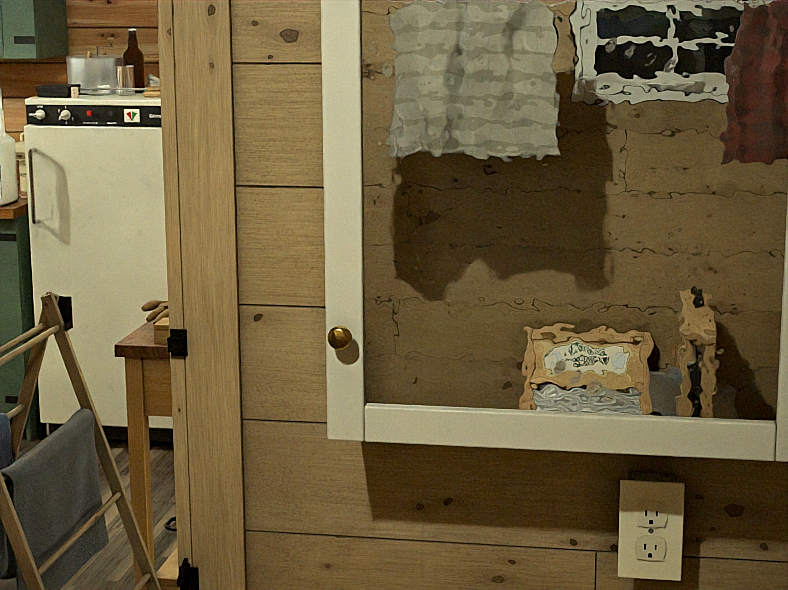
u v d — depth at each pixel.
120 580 4.461
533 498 1.741
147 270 5.471
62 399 5.636
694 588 1.731
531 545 1.754
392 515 1.775
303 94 1.689
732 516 1.706
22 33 5.698
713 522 1.711
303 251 1.726
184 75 1.698
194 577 1.824
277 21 1.676
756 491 1.695
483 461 1.743
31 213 5.451
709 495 1.705
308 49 1.677
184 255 1.742
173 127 1.713
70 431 3.714
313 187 1.712
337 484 1.779
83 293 5.533
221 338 1.756
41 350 3.896
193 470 1.797
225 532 1.806
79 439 3.744
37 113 5.410
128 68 5.508
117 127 5.380
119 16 5.952
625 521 1.680
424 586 1.787
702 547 1.719
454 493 1.757
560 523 1.742
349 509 1.783
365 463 1.768
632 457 1.711
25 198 5.776
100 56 5.699
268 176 1.715
